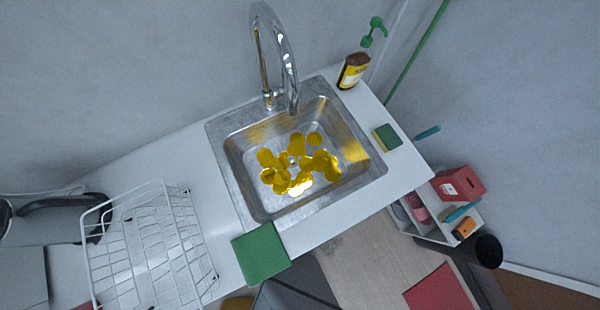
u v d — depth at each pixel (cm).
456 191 74.1
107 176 51.4
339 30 48.5
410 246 119.0
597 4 27.9
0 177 35.0
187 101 47.1
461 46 59.8
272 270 42.6
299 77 61.2
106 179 51.1
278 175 67.3
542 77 42.7
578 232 46.4
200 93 46.8
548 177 50.7
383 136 50.4
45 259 43.9
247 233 44.9
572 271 50.7
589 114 36.0
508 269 76.1
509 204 67.1
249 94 57.1
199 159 52.5
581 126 38.4
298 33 43.4
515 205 64.8
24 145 32.5
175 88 41.4
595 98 33.8
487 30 50.2
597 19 28.6
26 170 38.0
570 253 50.1
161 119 48.2
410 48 77.6
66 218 37.0
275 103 57.0
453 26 58.9
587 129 37.4
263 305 54.3
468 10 52.1
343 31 49.6
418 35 69.6
